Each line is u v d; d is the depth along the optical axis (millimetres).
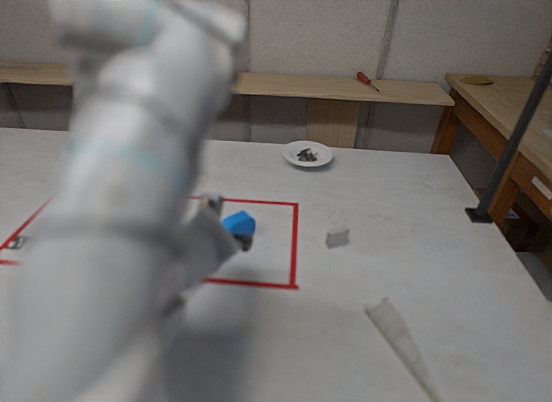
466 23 1511
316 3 1506
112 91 267
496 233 984
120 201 233
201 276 531
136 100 267
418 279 838
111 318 208
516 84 1509
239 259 873
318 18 1540
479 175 1941
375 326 731
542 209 1000
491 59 1588
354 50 1607
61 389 184
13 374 185
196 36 343
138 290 226
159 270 244
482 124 1347
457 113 1557
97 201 228
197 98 302
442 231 984
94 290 208
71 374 188
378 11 1507
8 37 1676
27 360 187
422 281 834
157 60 288
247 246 708
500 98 1357
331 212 1038
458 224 1011
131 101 266
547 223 1529
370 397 614
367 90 1523
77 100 397
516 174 1124
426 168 1263
